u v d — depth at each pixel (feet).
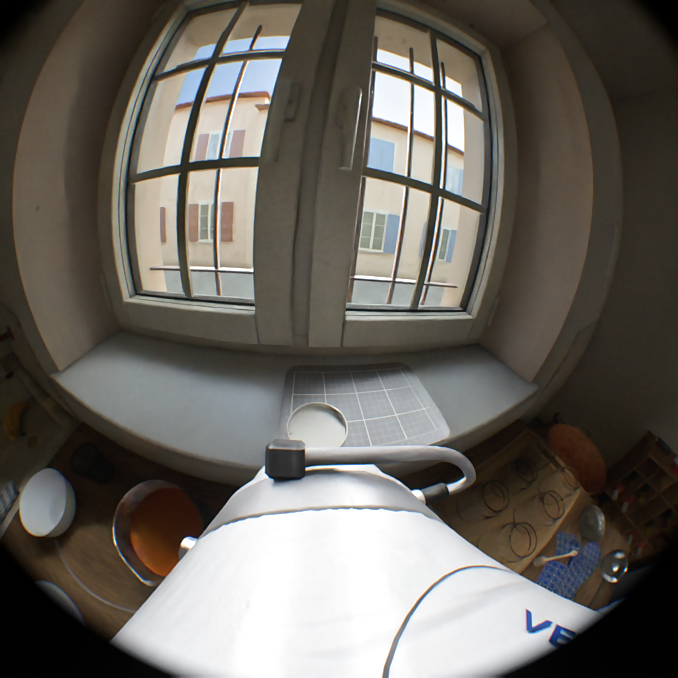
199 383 0.675
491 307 1.095
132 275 0.751
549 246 0.697
